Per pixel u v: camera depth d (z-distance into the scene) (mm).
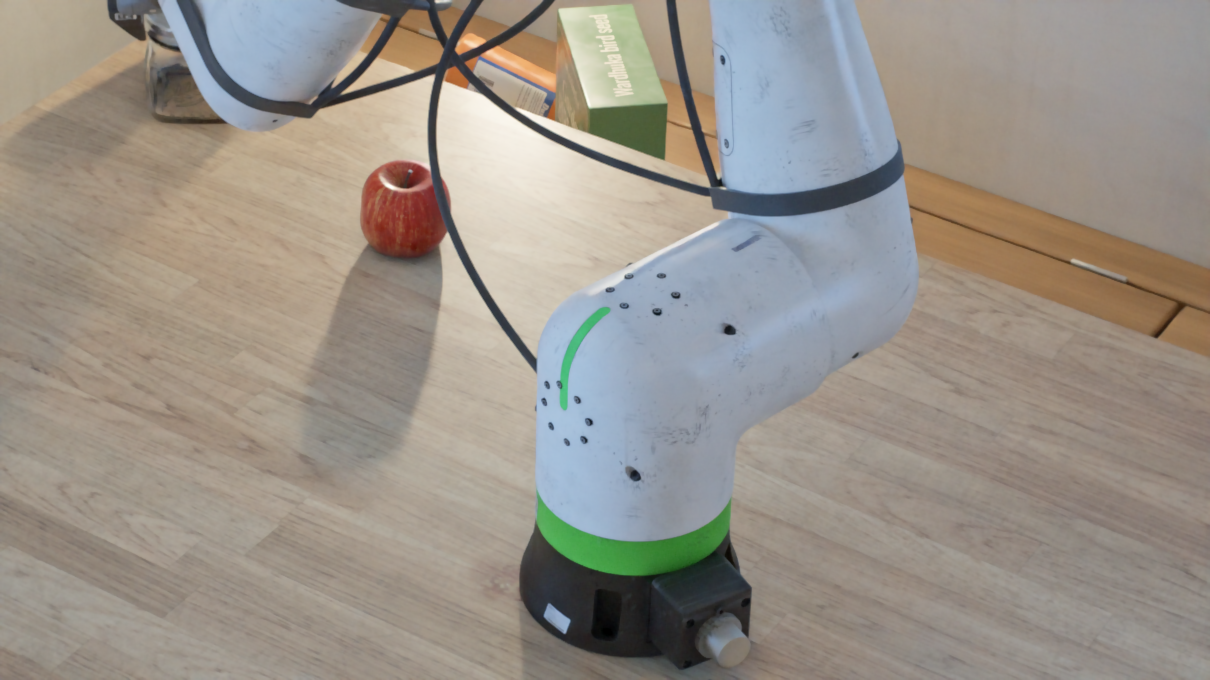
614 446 1860
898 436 2163
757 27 1896
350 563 2028
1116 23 2811
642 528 1899
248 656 1946
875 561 2044
